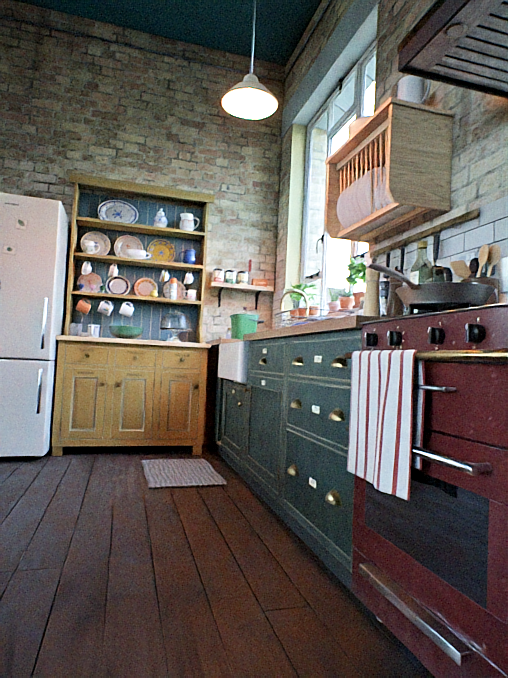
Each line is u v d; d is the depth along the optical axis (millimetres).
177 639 1214
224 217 4125
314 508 1720
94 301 3779
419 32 1375
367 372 1227
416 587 1082
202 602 1403
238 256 4149
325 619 1343
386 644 1237
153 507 2262
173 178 4003
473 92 1870
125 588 1465
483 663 883
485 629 878
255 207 4205
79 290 3749
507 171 1669
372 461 1181
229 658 1146
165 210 3959
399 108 1893
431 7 1392
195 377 3561
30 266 3081
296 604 1417
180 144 4028
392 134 1881
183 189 4025
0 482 2566
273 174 4264
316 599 1454
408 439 1043
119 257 3660
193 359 3560
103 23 3877
